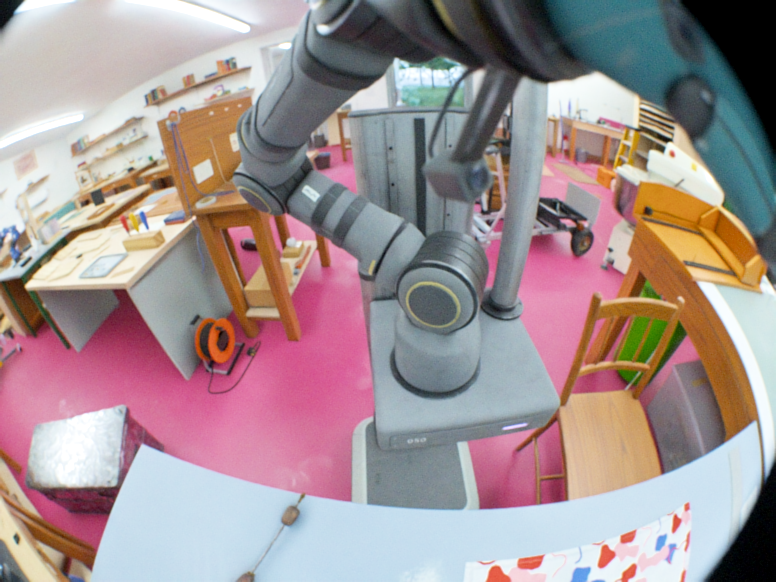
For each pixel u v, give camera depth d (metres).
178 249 1.522
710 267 0.546
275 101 0.182
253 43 2.692
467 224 0.515
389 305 0.598
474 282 0.321
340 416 1.384
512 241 0.451
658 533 0.183
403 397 0.437
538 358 0.453
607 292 1.788
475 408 0.406
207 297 1.810
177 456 1.248
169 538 0.308
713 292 0.486
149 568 0.261
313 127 0.214
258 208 0.386
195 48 2.466
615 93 3.753
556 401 0.388
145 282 1.295
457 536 0.303
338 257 2.472
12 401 1.454
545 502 0.913
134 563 0.260
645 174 1.516
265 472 1.188
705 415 0.838
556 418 0.857
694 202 0.691
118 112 3.319
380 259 0.362
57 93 1.641
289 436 1.323
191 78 2.914
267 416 1.415
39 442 0.871
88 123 3.410
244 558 0.298
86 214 2.166
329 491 1.108
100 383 1.636
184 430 1.366
